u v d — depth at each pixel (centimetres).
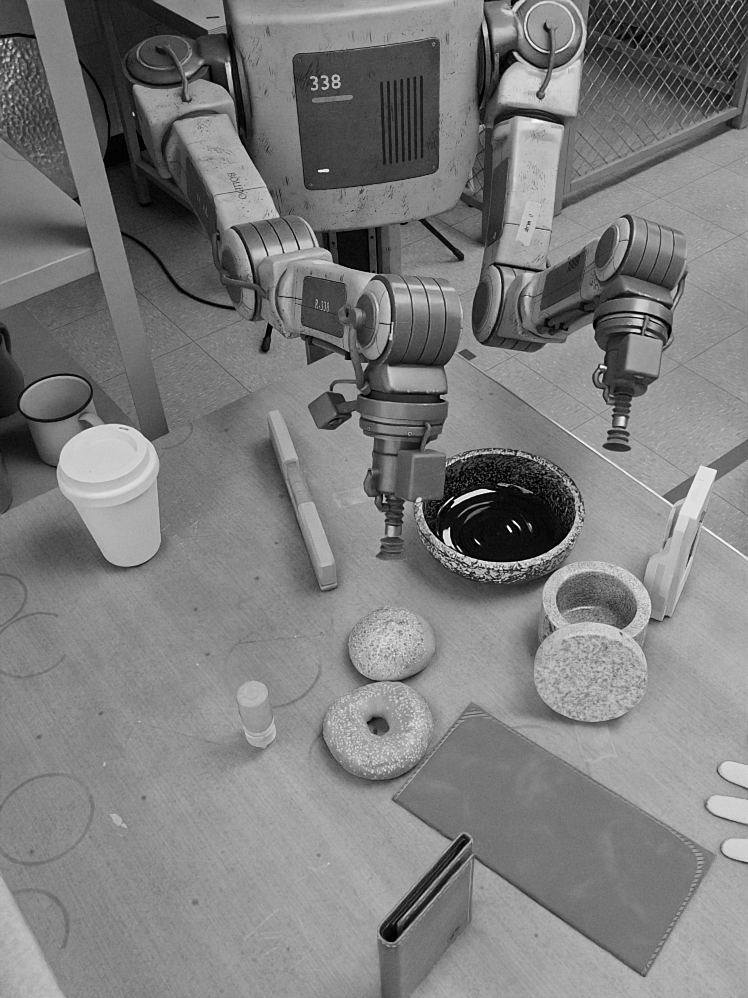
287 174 124.2
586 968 70.2
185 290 294.3
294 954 71.7
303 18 111.3
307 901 74.3
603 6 385.0
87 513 91.3
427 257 301.9
